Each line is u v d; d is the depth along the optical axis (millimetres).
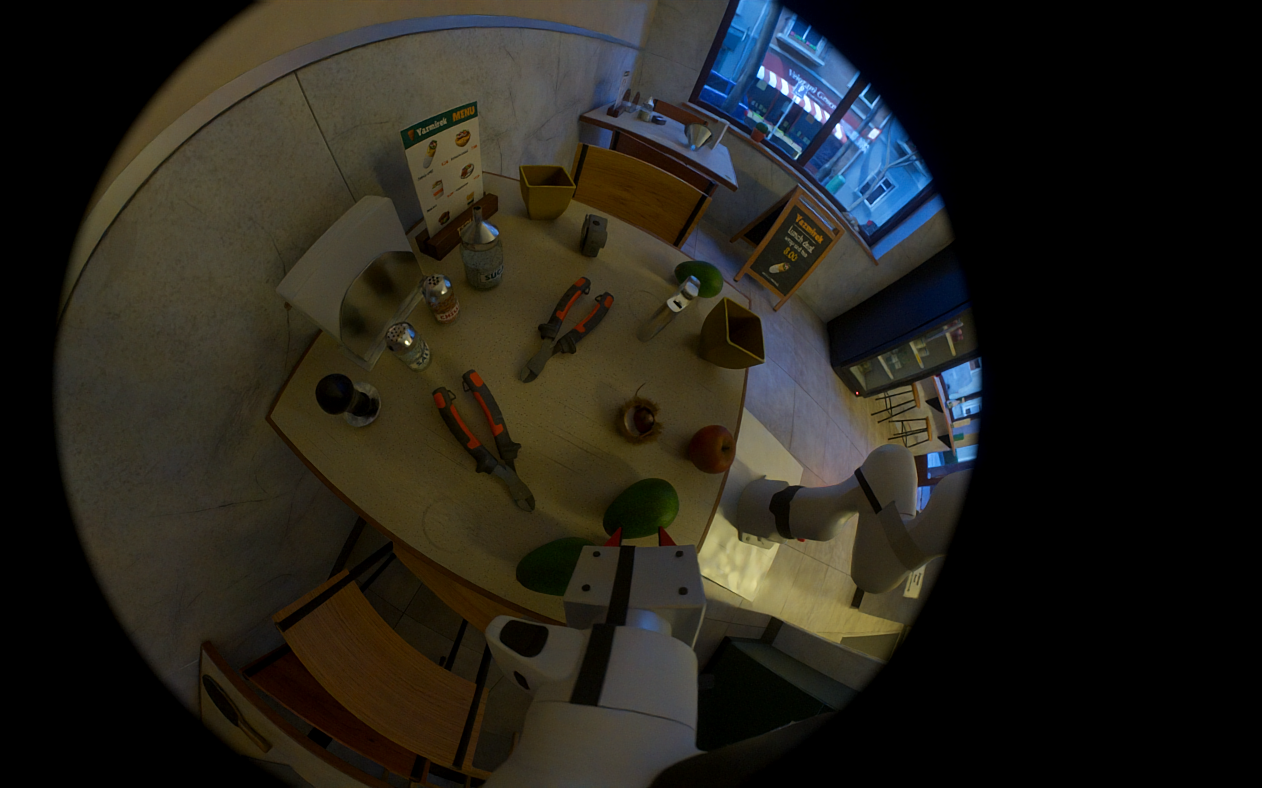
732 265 1454
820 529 220
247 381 265
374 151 260
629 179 531
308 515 525
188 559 167
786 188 903
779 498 338
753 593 361
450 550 274
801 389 1174
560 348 339
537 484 302
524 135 542
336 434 309
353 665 209
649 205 568
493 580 264
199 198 98
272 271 236
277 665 182
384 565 781
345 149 220
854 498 175
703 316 386
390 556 856
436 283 285
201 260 136
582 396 336
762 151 813
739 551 401
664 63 688
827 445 1053
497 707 643
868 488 153
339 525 713
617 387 341
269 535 387
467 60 236
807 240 877
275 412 312
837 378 1228
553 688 69
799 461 1025
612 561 160
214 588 216
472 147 296
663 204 543
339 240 206
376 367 339
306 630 201
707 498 296
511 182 477
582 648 86
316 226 263
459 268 393
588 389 339
